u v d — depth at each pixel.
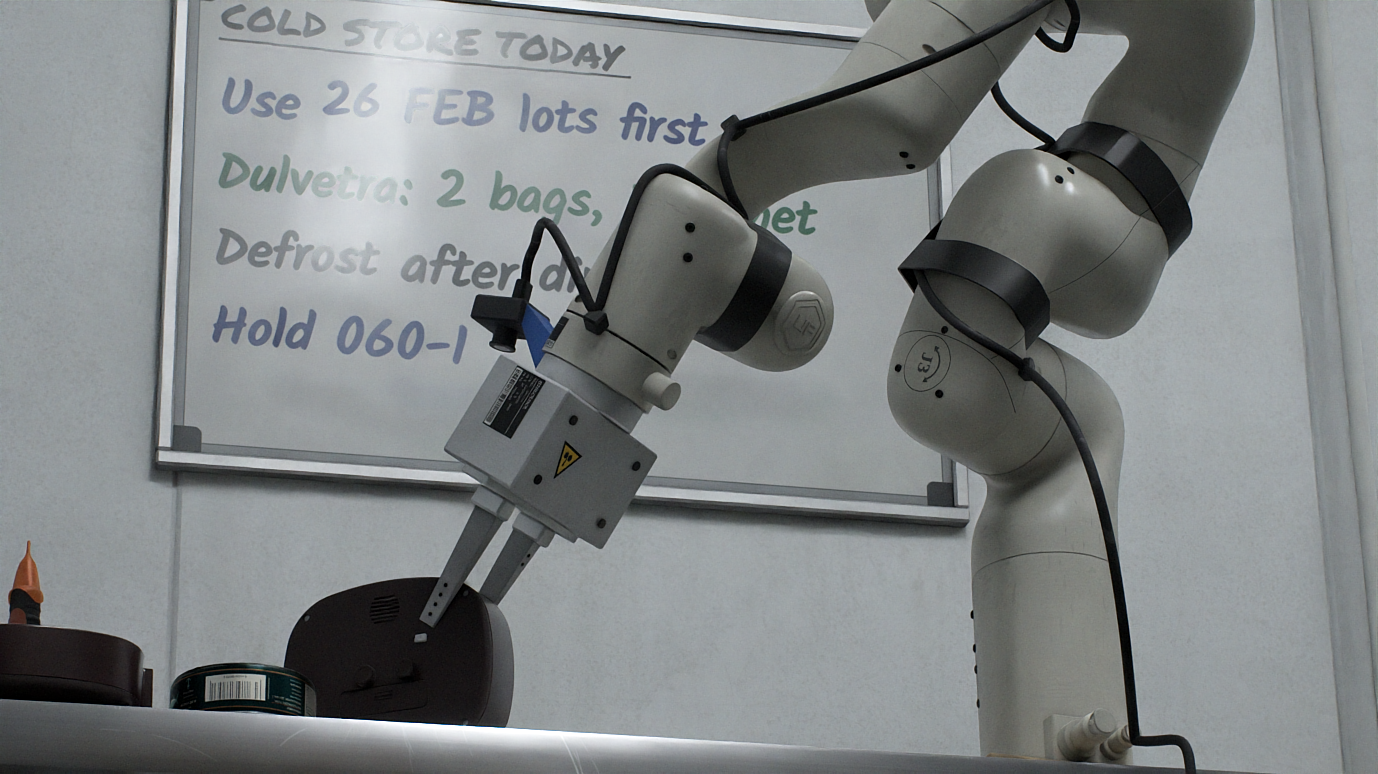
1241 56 2.468
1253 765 2.984
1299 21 3.281
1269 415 3.115
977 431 2.403
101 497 2.858
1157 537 3.046
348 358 2.939
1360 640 3.050
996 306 2.395
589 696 2.882
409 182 3.012
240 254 2.954
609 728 2.875
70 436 2.872
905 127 2.373
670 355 2.301
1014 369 2.398
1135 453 3.073
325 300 2.954
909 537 2.997
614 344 2.280
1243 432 3.103
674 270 2.285
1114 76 2.483
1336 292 3.158
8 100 2.974
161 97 3.005
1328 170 3.196
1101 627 2.395
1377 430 3.133
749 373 3.012
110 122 2.986
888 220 3.097
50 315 2.908
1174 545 3.047
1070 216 2.405
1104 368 3.098
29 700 2.159
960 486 3.009
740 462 2.979
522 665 2.880
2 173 2.947
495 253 3.004
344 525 2.893
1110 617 2.405
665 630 2.918
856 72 2.384
